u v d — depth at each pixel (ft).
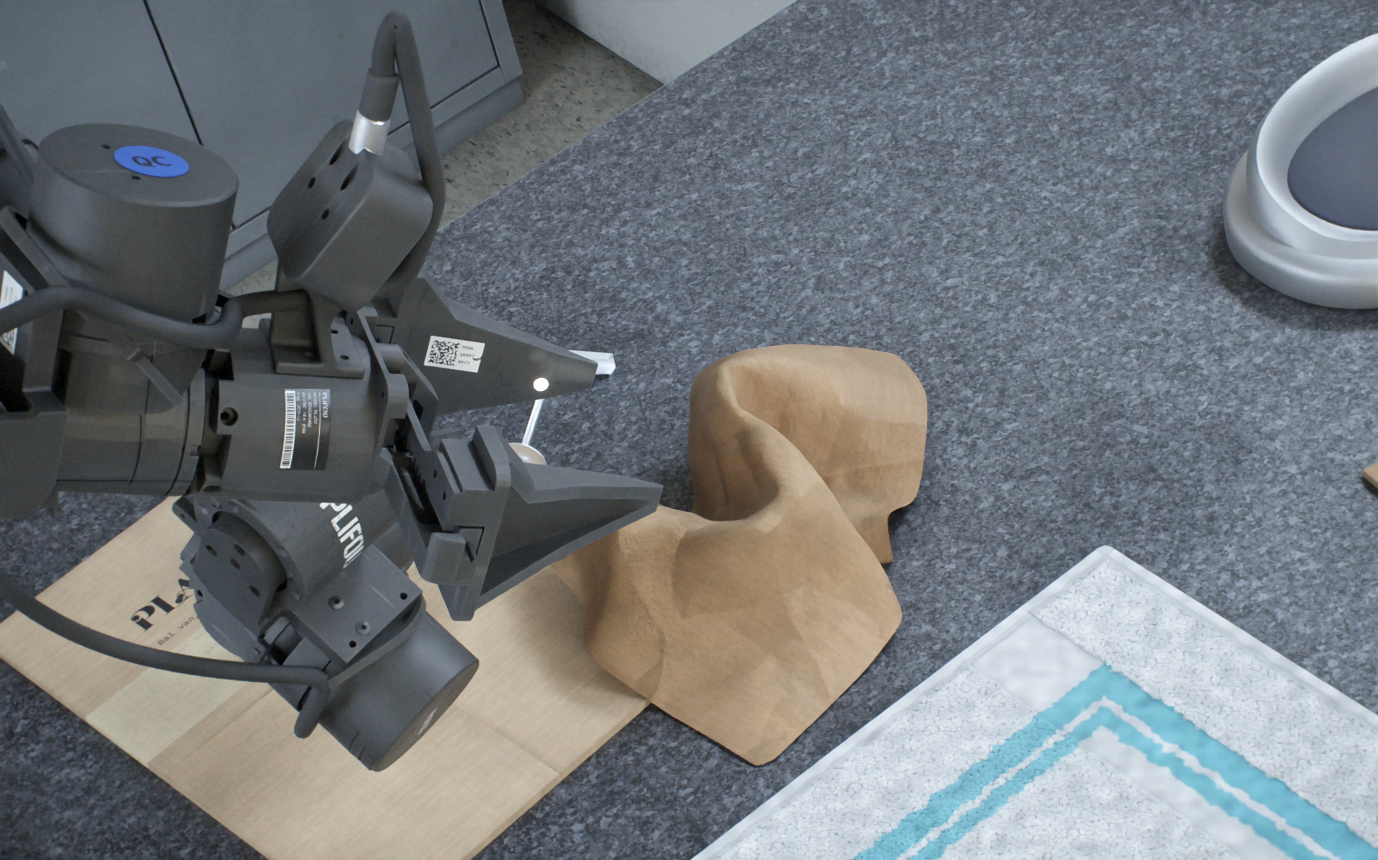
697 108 5.468
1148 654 4.268
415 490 3.346
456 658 4.131
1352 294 4.697
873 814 4.153
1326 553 4.361
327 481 3.363
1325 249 4.724
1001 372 4.785
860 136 5.310
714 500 4.578
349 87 10.688
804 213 5.182
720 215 5.225
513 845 4.262
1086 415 4.673
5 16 9.737
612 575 4.420
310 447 3.328
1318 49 5.229
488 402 3.655
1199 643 4.264
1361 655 4.208
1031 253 4.984
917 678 4.341
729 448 4.469
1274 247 4.764
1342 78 4.970
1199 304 4.809
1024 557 4.476
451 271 5.260
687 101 5.490
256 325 10.579
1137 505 4.508
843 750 4.250
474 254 5.283
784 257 5.105
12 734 4.630
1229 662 4.227
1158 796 4.078
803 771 4.255
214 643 4.668
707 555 4.360
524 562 3.399
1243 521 4.441
